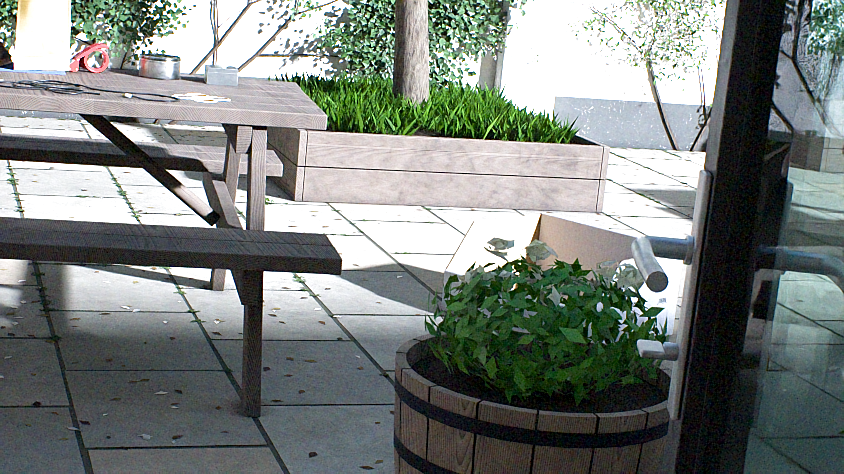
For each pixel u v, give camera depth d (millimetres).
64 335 4439
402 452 3082
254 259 3692
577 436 2879
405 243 6142
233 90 4429
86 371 4131
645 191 7977
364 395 4163
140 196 6556
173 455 3579
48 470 3411
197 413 3885
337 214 6587
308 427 3863
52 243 3595
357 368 4402
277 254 3712
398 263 5788
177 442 3666
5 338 4359
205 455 3599
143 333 4539
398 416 3102
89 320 4617
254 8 8681
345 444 3767
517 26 9027
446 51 9028
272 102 4249
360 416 3987
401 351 3183
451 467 2957
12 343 4313
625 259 5210
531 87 9169
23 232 3678
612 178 8305
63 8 4391
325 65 8881
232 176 4811
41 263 5252
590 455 2898
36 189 6487
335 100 7374
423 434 2999
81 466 3454
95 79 4371
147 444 3632
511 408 2879
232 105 4106
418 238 6262
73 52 8435
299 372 4310
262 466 3566
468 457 2929
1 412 3749
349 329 4804
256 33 8717
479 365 3142
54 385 3990
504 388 3064
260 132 4093
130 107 3992
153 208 6335
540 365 2946
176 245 3701
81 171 6992
